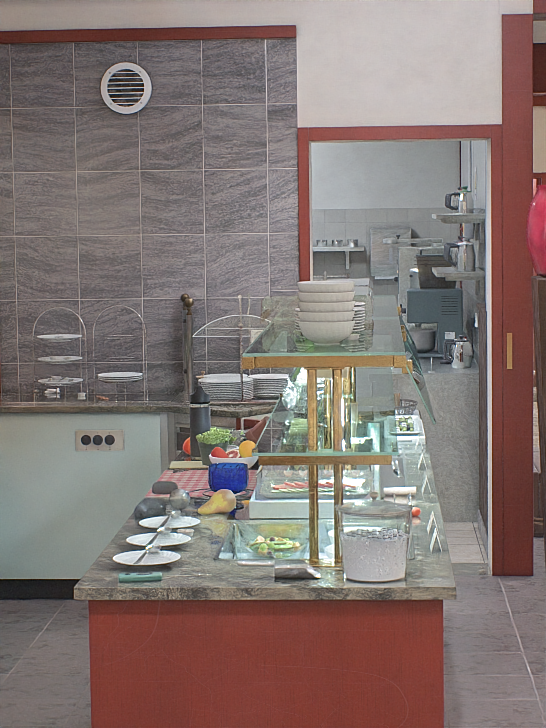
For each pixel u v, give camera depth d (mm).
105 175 8404
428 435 9853
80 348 8487
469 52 8251
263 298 8413
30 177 8425
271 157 8350
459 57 8256
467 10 8234
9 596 8116
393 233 12499
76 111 8384
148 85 8319
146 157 8384
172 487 5466
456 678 6652
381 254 12517
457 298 10700
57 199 8428
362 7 8261
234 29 8285
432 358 10751
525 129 8249
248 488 5562
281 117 8330
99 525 8020
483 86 8262
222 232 8396
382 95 8293
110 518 8014
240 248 8398
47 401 8116
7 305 8489
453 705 6296
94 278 8452
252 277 8407
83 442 7972
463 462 9856
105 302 8459
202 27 8293
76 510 8020
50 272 8462
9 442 8009
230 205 8382
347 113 8310
